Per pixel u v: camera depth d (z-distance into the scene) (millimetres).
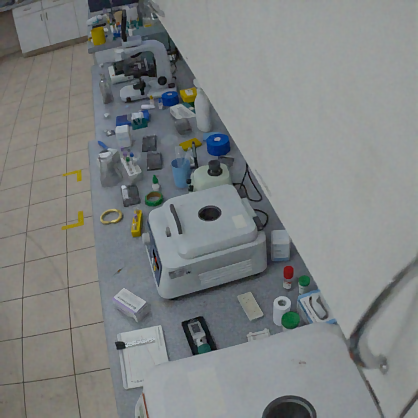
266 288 1228
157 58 2357
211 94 596
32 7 5299
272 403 692
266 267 1243
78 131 3855
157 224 1250
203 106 1813
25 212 3032
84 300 2378
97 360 2071
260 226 1182
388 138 199
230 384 731
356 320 287
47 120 4111
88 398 1901
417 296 201
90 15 3739
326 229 308
